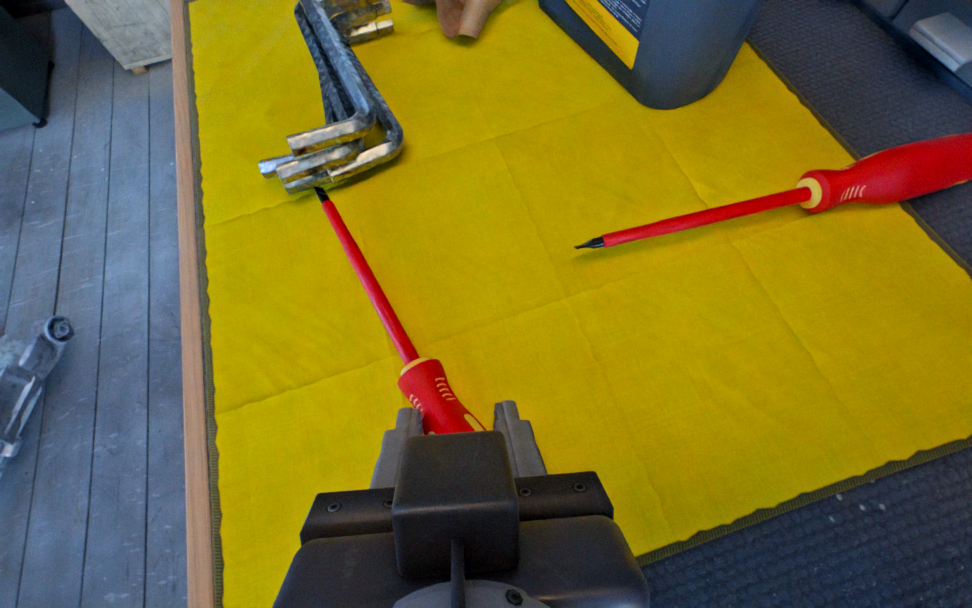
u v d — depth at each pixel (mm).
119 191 1582
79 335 1346
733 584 218
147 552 1078
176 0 465
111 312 1372
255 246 323
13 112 1670
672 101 340
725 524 227
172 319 1347
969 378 249
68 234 1515
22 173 1651
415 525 112
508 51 392
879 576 215
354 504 146
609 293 286
